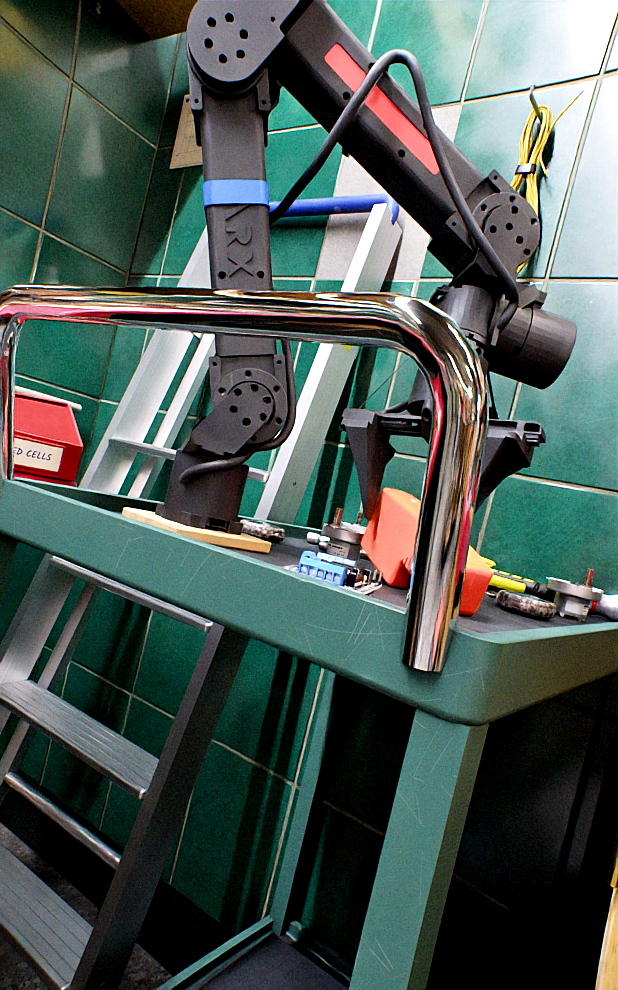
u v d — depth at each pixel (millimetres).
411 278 1039
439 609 278
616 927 282
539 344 553
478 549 928
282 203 567
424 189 541
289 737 1063
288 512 945
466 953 875
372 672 304
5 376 470
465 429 262
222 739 1137
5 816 1438
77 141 1274
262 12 500
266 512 911
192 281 1186
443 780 284
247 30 500
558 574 864
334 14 524
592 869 765
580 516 857
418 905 284
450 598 278
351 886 975
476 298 549
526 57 973
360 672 307
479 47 1017
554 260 914
